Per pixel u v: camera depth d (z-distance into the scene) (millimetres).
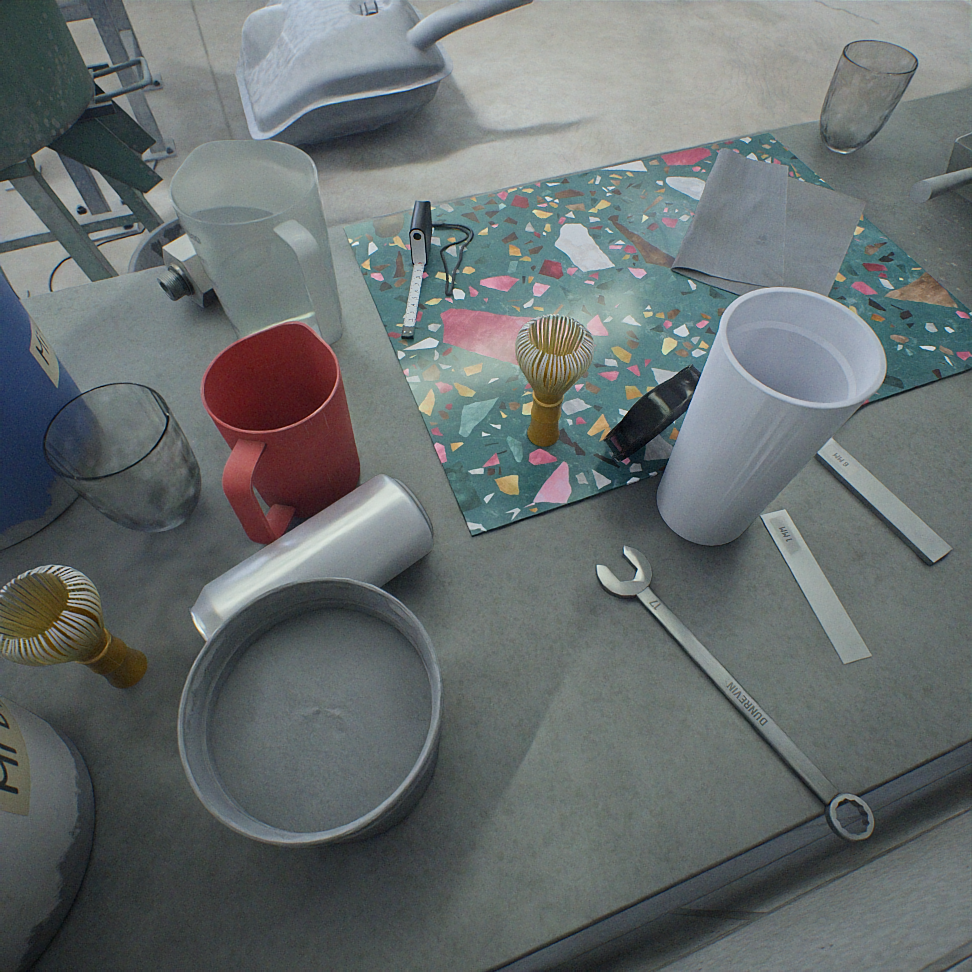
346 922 355
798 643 442
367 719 326
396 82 1994
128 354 590
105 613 454
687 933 403
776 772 397
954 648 440
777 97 2407
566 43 2640
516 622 451
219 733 327
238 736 324
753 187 723
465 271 647
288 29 2055
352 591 347
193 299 625
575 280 640
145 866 370
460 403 554
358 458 511
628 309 618
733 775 397
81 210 1986
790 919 320
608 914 358
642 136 2254
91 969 343
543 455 524
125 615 453
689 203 710
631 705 420
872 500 498
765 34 2695
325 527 417
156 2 2875
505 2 1915
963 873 263
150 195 2067
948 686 426
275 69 2036
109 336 603
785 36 2686
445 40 2654
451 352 587
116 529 491
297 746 319
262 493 477
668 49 2614
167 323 612
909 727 412
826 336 383
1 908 299
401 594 462
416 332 601
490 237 677
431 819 384
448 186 2088
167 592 463
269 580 396
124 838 377
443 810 386
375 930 353
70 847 351
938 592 462
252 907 359
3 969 318
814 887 368
